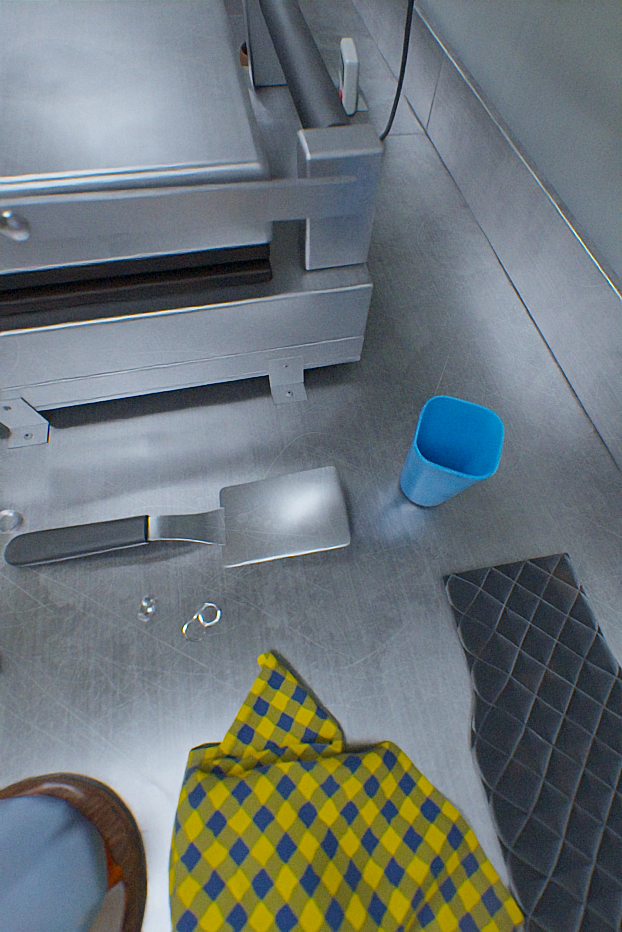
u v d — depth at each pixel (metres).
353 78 0.619
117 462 0.391
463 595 0.340
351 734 0.304
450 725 0.309
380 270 0.515
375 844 0.267
